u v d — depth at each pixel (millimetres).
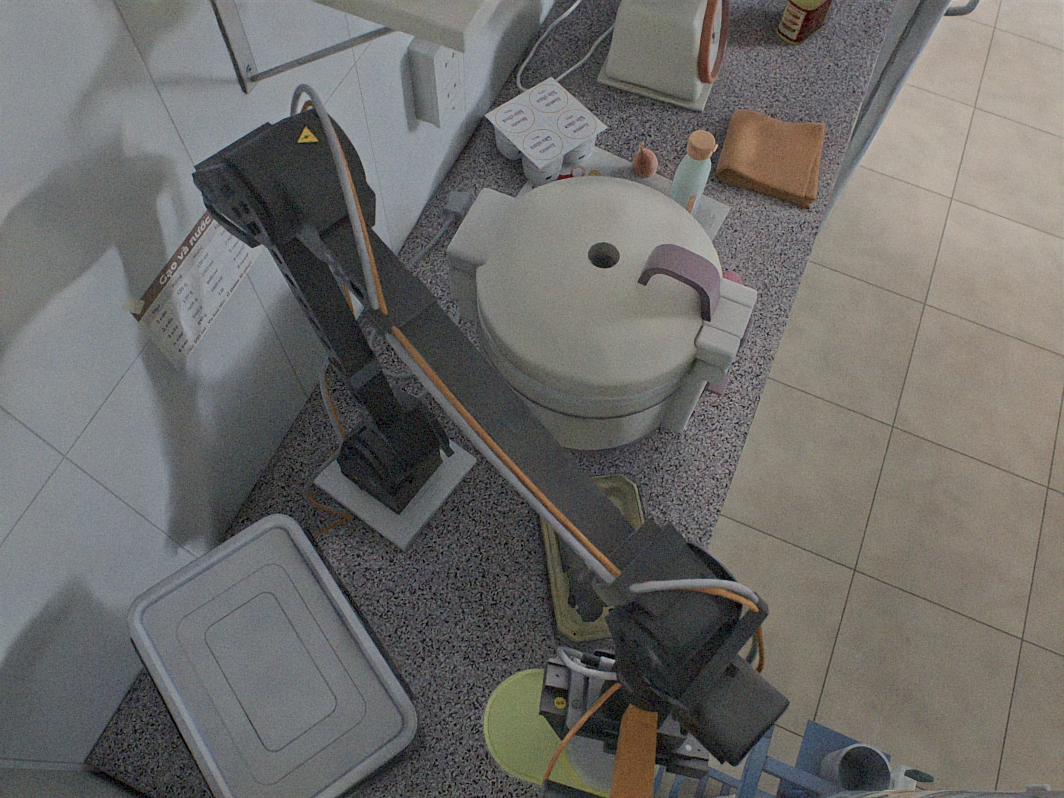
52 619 749
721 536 1919
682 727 654
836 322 2183
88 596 791
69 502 708
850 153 1907
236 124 726
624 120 1337
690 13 1230
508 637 981
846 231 2313
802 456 2014
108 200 613
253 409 970
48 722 806
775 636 1826
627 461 1084
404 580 1005
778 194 1280
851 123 1356
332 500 1044
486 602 998
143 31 580
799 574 1888
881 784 1101
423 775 913
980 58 2637
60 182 563
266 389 982
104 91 568
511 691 753
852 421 2060
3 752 753
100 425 708
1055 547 1941
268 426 1026
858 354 2144
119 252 647
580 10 1443
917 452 2031
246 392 937
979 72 2610
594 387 865
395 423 855
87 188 589
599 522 533
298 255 684
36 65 507
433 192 1254
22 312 576
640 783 574
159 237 686
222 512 996
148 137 627
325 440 1079
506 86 1358
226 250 787
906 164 2429
